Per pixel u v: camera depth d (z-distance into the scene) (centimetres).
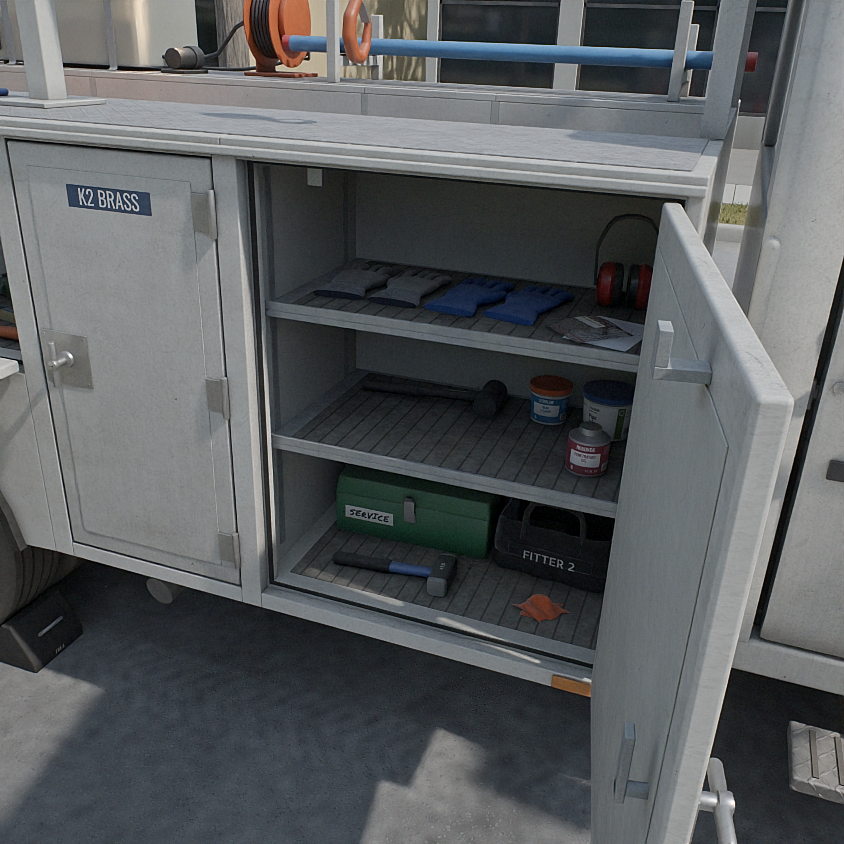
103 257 169.0
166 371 174.7
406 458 175.7
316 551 203.0
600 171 128.9
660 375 73.3
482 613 183.2
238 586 192.3
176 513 189.7
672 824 73.4
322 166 145.2
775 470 58.4
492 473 170.9
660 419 101.7
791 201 140.9
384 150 139.7
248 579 190.0
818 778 165.4
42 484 201.9
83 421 188.7
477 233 197.4
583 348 148.1
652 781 79.7
